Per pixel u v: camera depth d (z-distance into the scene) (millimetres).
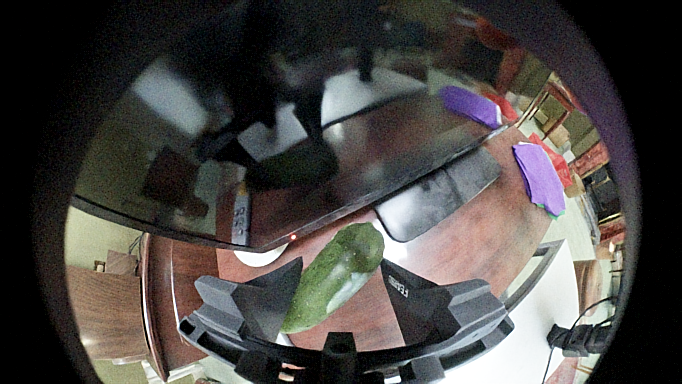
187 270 265
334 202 144
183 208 60
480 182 184
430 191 209
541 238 106
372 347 156
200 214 73
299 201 116
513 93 60
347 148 85
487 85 53
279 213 119
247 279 251
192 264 291
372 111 65
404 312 66
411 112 72
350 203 162
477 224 177
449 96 64
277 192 94
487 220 172
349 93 52
